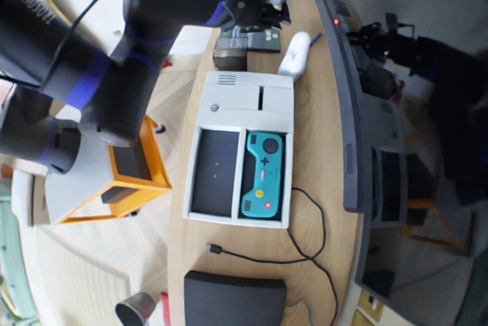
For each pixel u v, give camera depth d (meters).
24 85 0.052
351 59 0.192
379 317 0.195
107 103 0.158
